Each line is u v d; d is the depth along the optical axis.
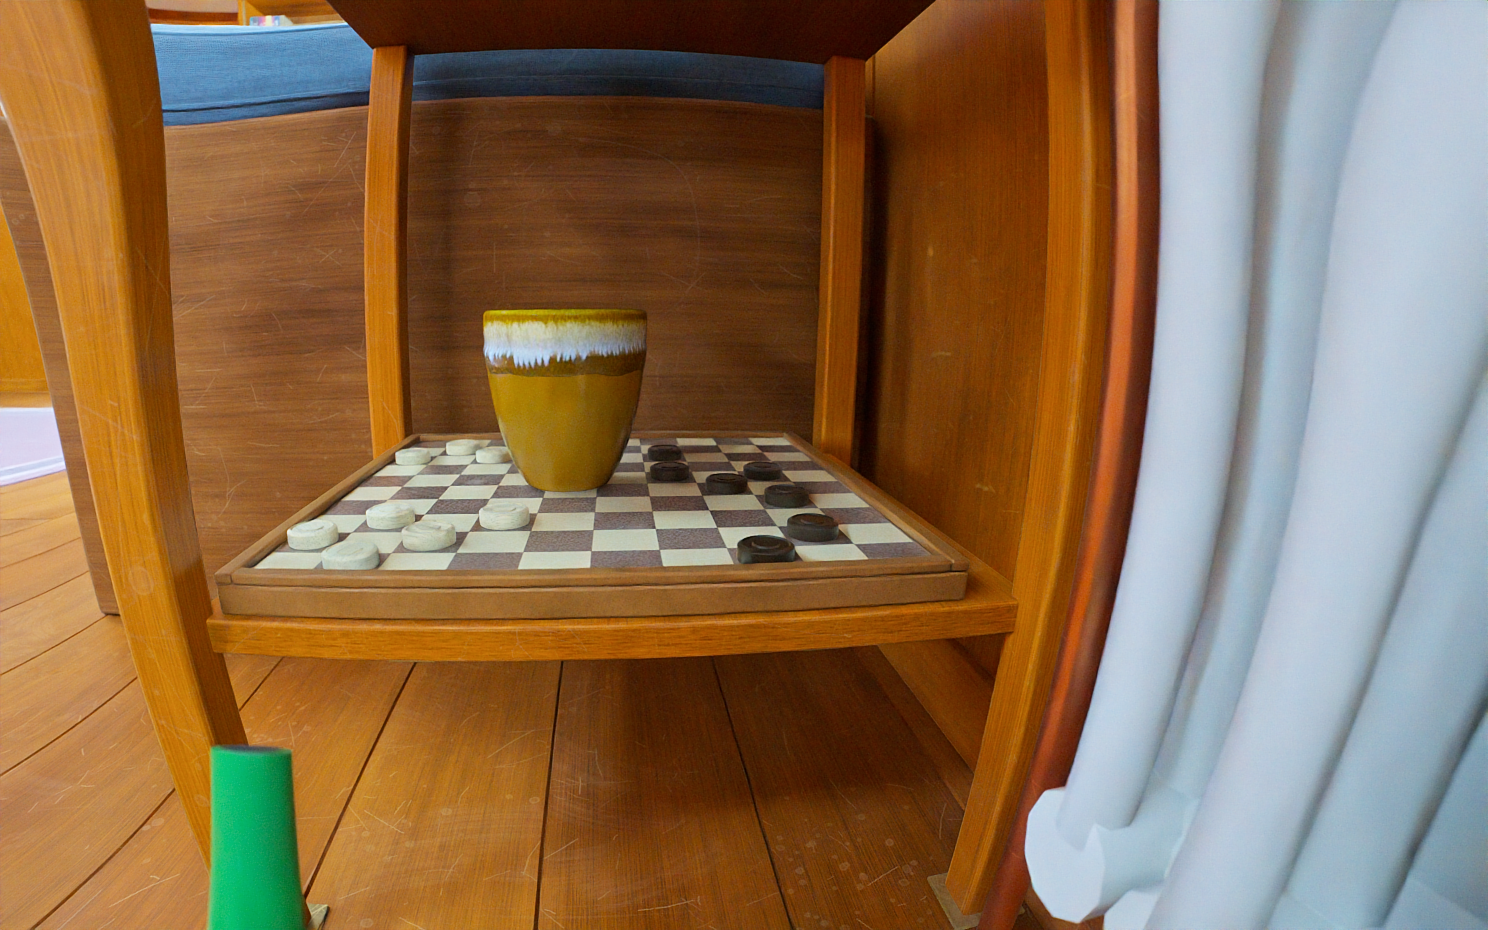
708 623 0.271
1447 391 0.079
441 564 0.279
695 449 0.527
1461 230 0.075
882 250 0.642
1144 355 0.196
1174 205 0.124
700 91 0.583
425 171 0.546
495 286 0.582
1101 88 0.219
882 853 0.378
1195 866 0.114
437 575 0.256
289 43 0.492
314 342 0.567
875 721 0.522
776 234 0.607
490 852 0.367
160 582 0.213
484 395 0.605
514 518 0.328
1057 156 0.244
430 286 0.573
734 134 0.579
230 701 0.251
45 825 0.328
